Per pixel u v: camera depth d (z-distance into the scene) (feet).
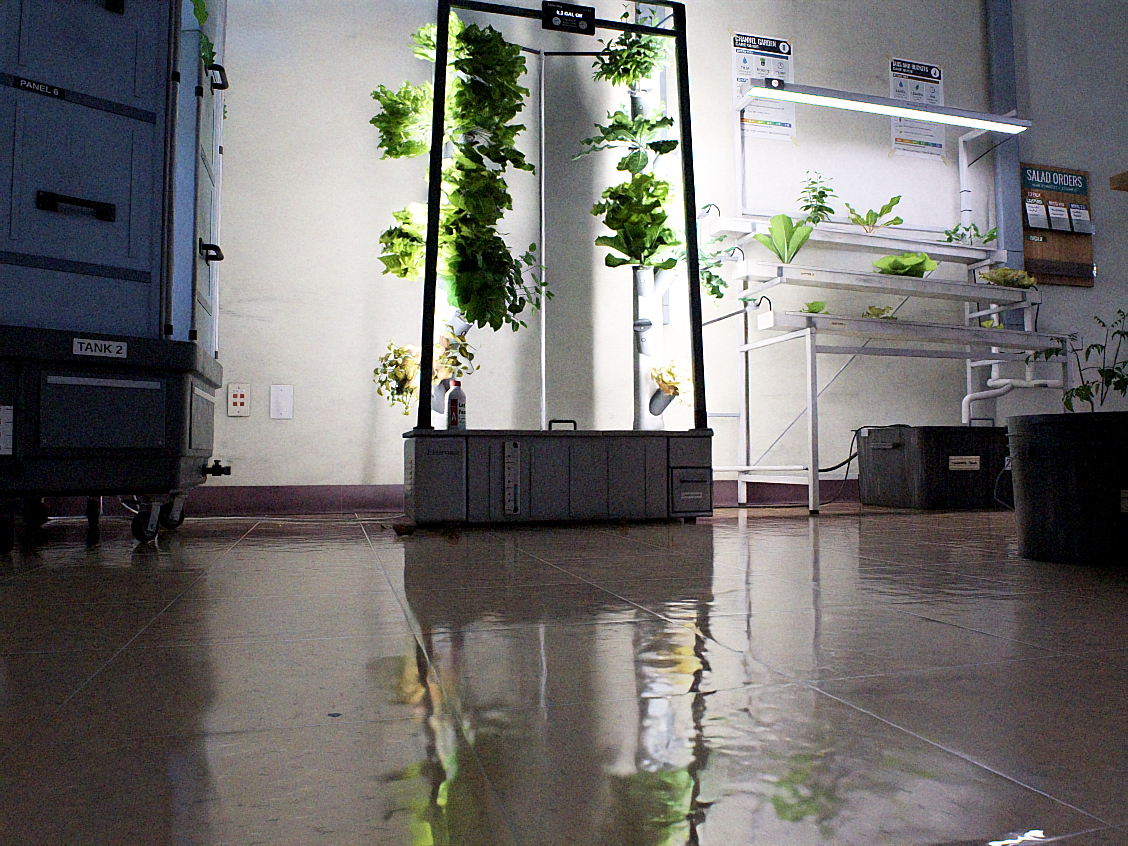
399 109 7.890
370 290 9.939
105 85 5.995
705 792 1.579
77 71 5.857
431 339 7.728
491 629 3.116
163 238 6.267
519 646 2.832
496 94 7.997
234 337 9.498
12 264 5.536
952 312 12.231
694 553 5.546
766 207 11.446
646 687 2.316
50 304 5.703
